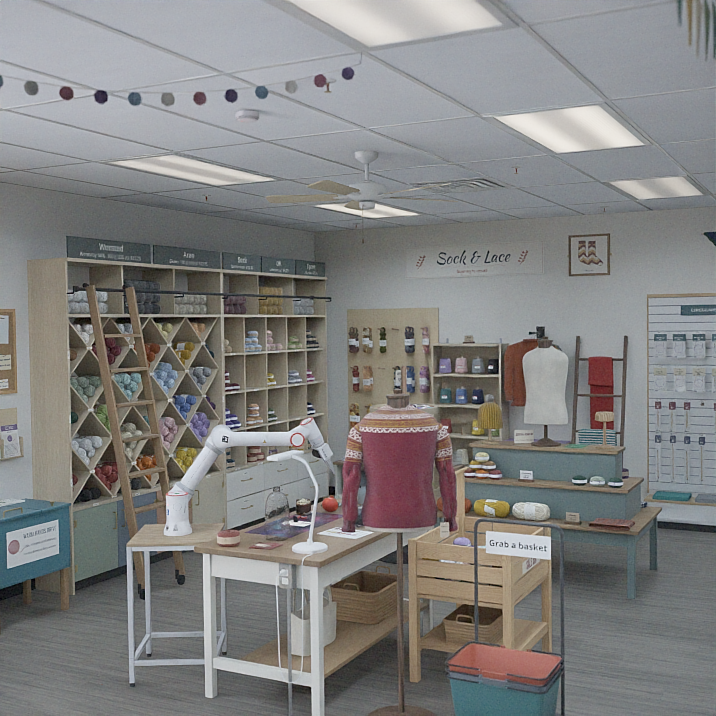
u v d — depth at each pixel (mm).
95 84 3843
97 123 4584
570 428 8904
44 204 6712
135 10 2950
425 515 4232
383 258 9741
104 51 3383
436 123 4682
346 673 4968
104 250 6735
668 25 3169
